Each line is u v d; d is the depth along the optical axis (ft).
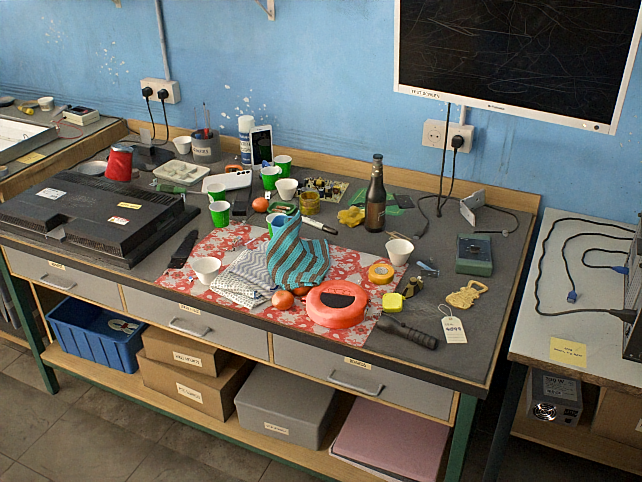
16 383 7.378
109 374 6.553
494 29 3.841
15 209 5.498
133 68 7.183
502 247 5.271
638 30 3.357
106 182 6.057
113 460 6.404
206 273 4.667
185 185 6.352
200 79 6.834
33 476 6.216
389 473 5.288
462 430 4.381
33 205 5.562
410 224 5.622
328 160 6.545
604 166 5.359
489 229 5.535
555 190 5.682
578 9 3.484
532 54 3.795
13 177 6.201
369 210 5.364
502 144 5.679
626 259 4.845
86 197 5.691
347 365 4.582
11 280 6.198
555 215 5.621
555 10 3.561
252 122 6.511
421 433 5.508
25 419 6.883
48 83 7.971
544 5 3.580
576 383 5.831
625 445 5.506
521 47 3.809
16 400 7.135
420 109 5.861
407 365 4.084
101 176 6.564
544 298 4.538
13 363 7.684
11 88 8.359
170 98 6.996
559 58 3.713
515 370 4.288
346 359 4.550
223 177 6.255
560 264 4.925
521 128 5.518
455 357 4.093
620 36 3.437
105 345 6.387
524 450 6.475
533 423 5.760
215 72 6.693
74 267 5.259
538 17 3.642
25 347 7.946
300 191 6.103
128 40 6.993
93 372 6.579
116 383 6.437
